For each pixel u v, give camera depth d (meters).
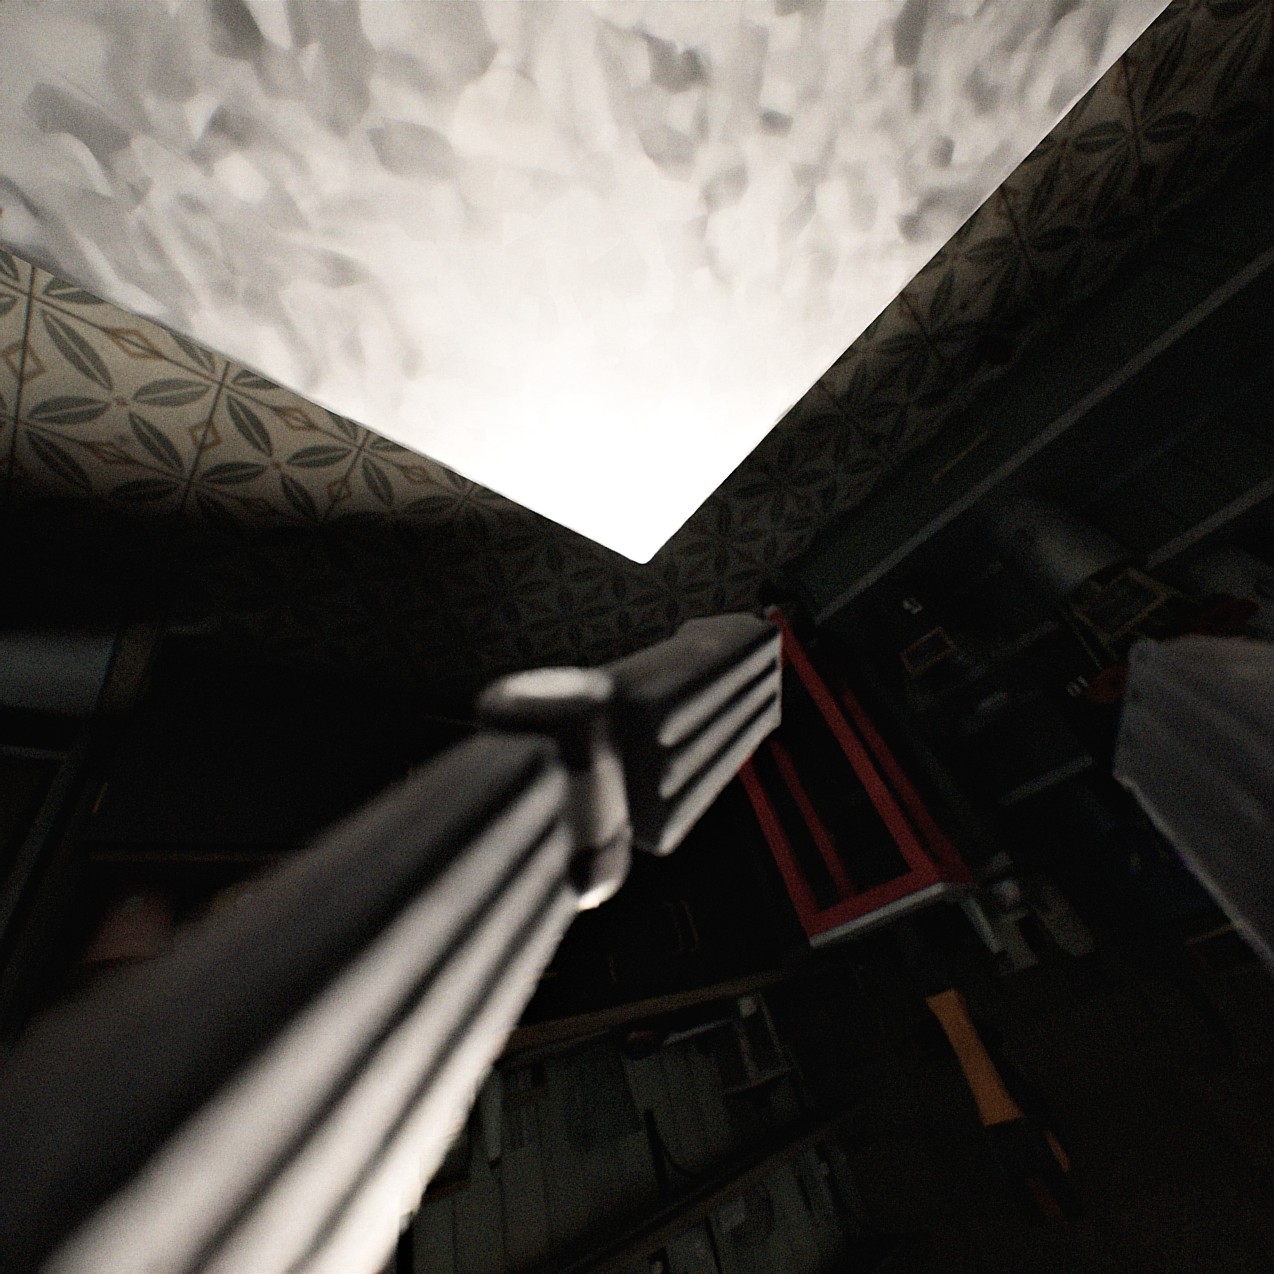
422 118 0.148
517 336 0.195
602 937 1.302
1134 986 1.360
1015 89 0.180
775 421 0.254
